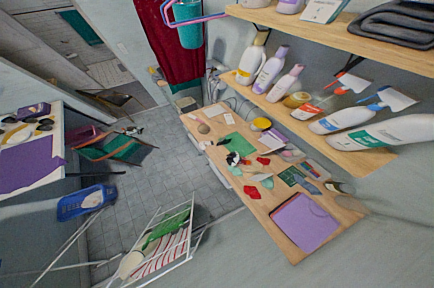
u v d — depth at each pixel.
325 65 0.434
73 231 1.244
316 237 0.545
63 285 0.980
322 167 0.727
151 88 1.834
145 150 1.839
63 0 2.316
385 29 0.217
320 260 0.513
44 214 1.139
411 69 0.205
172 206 1.417
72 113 1.671
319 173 0.735
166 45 0.810
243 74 0.596
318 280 0.452
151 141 1.922
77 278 1.068
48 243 1.049
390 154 0.417
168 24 0.440
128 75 3.016
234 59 0.798
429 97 0.305
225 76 0.717
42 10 2.326
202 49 0.939
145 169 1.677
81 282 1.070
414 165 0.399
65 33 2.714
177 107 1.698
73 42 2.896
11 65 1.035
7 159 1.013
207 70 1.079
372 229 0.543
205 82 1.426
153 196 1.486
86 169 1.720
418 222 0.486
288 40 0.483
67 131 1.932
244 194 0.699
